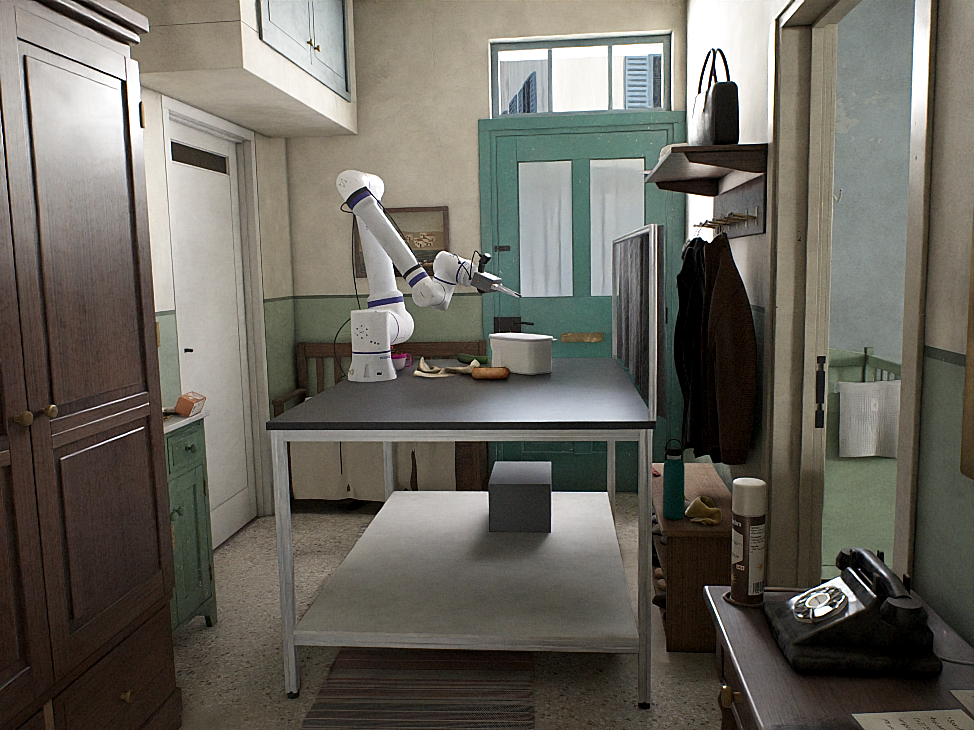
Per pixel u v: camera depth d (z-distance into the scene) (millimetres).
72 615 1844
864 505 2664
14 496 1646
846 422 2597
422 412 2499
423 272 3207
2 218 1616
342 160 4608
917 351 1404
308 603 3223
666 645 2755
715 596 1411
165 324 3254
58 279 1798
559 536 3282
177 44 2858
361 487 4315
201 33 2843
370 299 3386
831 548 2694
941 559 1339
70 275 1841
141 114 2139
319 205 4656
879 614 1149
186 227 3608
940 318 1337
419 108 4522
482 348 4594
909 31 4184
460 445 4262
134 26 2079
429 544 3221
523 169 4519
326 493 4347
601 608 2589
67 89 1833
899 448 1483
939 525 1346
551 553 3091
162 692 2255
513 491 3322
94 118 1937
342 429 2372
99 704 1956
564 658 2728
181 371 3384
